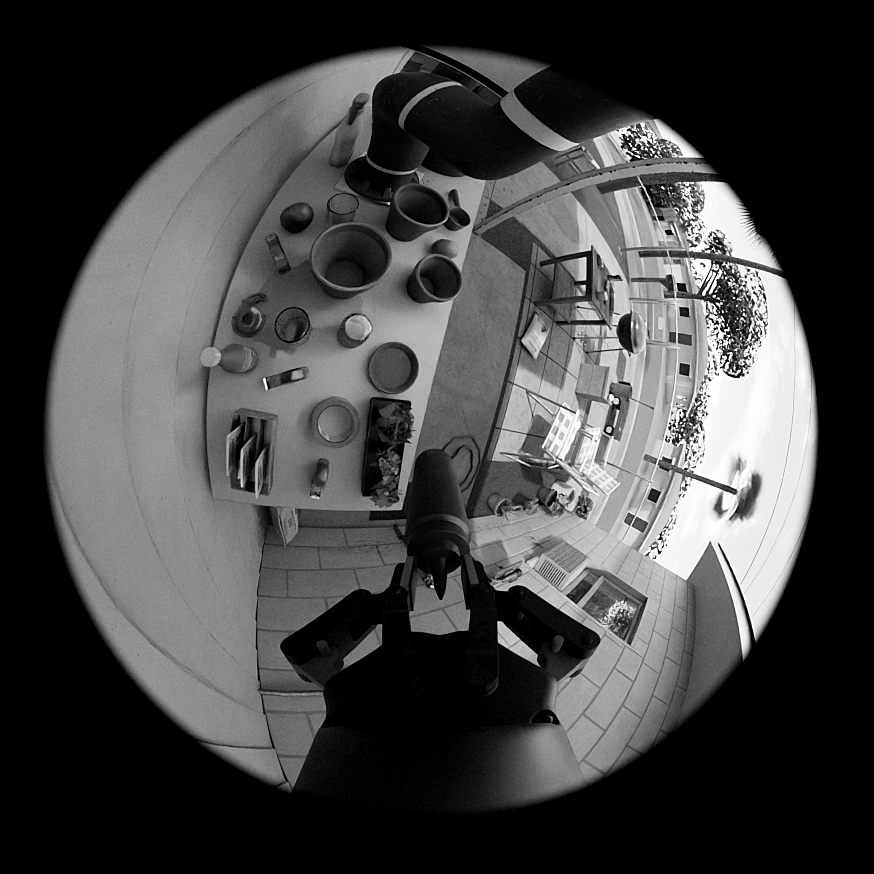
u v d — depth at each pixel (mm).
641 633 583
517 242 1420
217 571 348
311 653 51
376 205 353
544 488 2500
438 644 63
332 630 65
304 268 348
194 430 306
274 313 353
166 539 165
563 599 1070
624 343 1630
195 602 189
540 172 1219
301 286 361
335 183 279
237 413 332
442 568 131
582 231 1793
